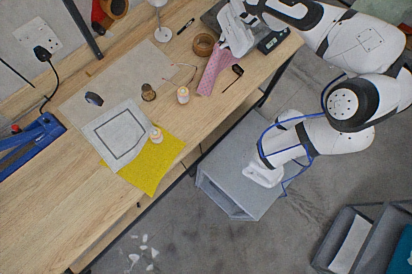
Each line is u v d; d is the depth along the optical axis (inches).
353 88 18.25
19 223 35.79
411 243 47.60
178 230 68.52
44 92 41.59
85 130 40.12
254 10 25.17
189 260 66.23
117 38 44.98
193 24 46.93
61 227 35.66
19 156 38.90
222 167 44.83
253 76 43.58
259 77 43.53
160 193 63.44
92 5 35.36
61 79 42.25
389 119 79.29
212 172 44.54
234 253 66.85
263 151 30.33
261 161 30.77
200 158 67.07
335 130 22.56
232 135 46.71
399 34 17.98
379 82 18.37
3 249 34.76
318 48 21.82
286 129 30.57
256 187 43.79
